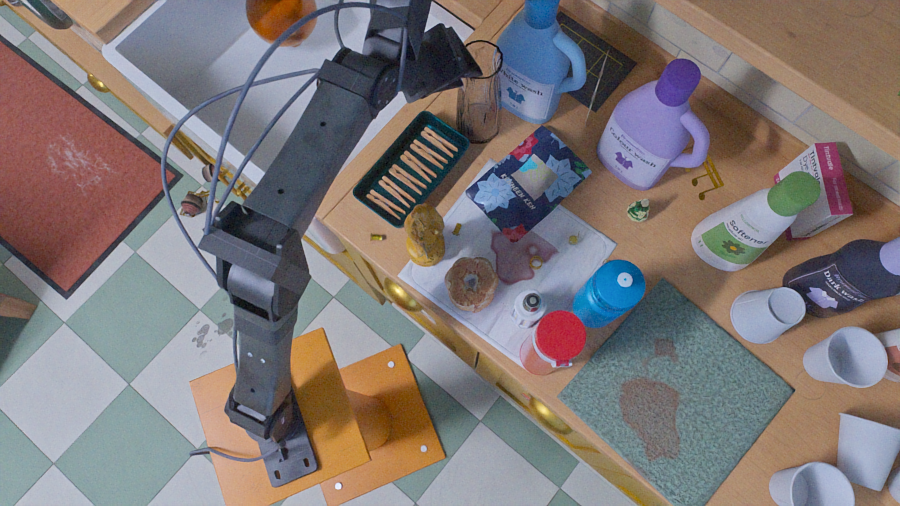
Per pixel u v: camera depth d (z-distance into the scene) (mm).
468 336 997
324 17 1456
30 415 1841
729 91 1053
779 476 905
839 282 883
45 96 2121
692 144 1086
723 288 1016
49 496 1780
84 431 1831
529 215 1041
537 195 1057
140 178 2038
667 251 1034
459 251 1034
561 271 1024
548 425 1025
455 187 1066
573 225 1046
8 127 2090
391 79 699
